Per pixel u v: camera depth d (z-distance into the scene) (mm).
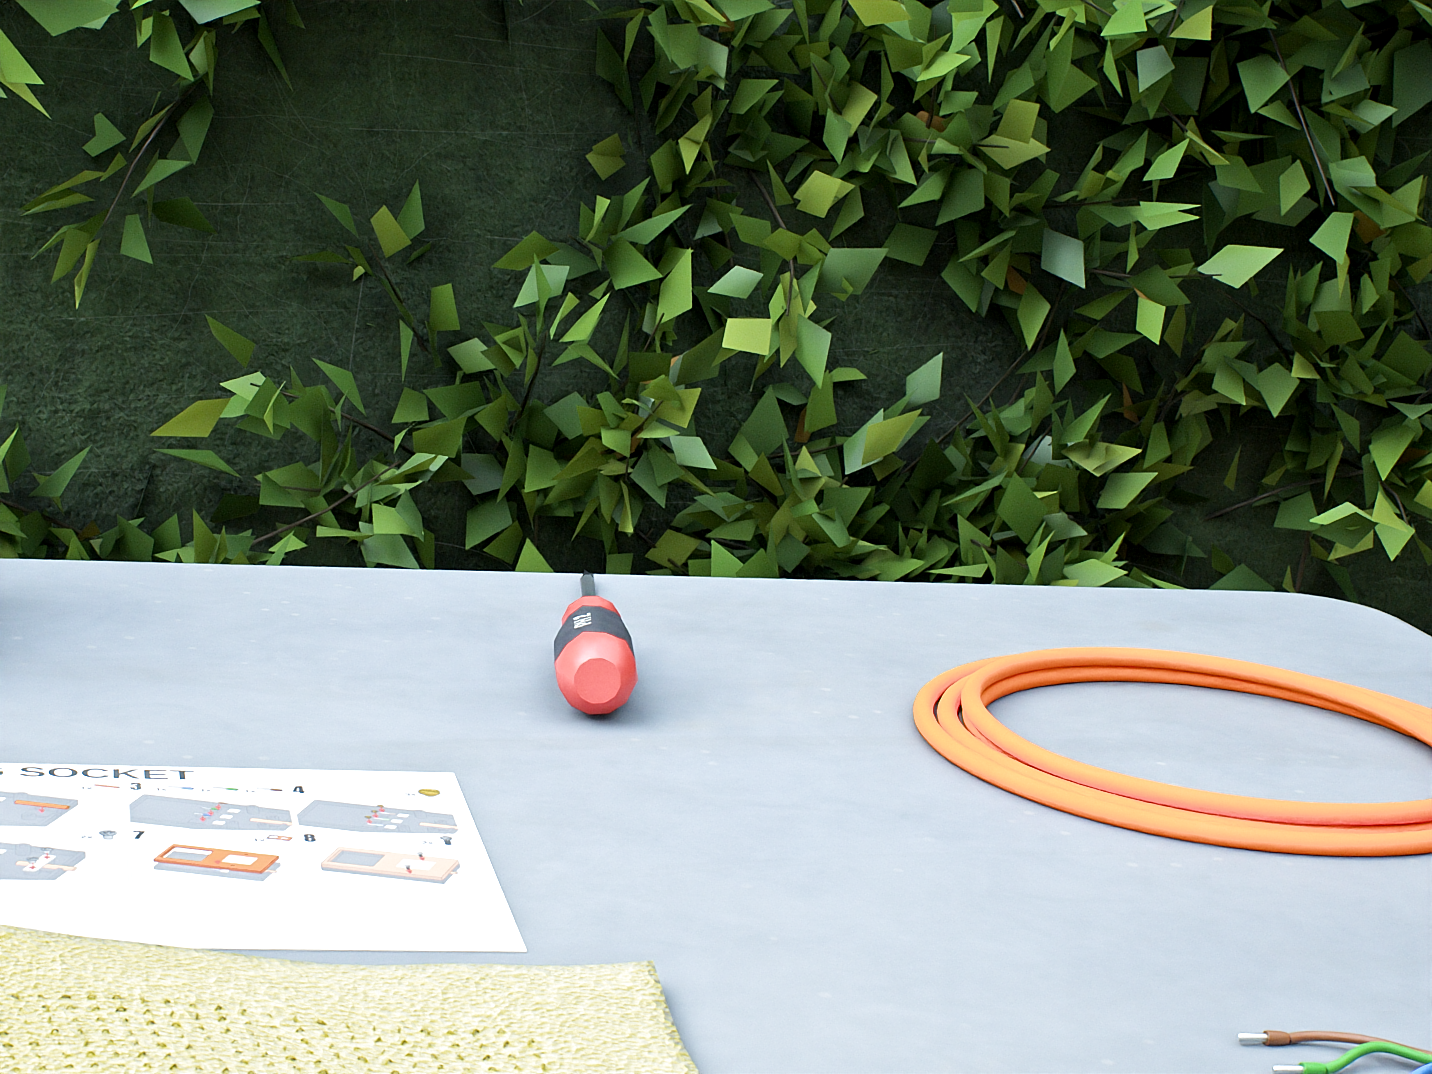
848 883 801
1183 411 1488
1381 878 843
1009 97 1356
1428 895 831
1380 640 1139
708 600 1116
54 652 969
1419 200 1429
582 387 1422
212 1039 650
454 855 796
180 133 1340
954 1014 711
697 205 1412
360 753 884
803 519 1368
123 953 694
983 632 1100
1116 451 1398
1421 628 1556
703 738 930
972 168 1437
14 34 1323
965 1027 703
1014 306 1436
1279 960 767
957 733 938
